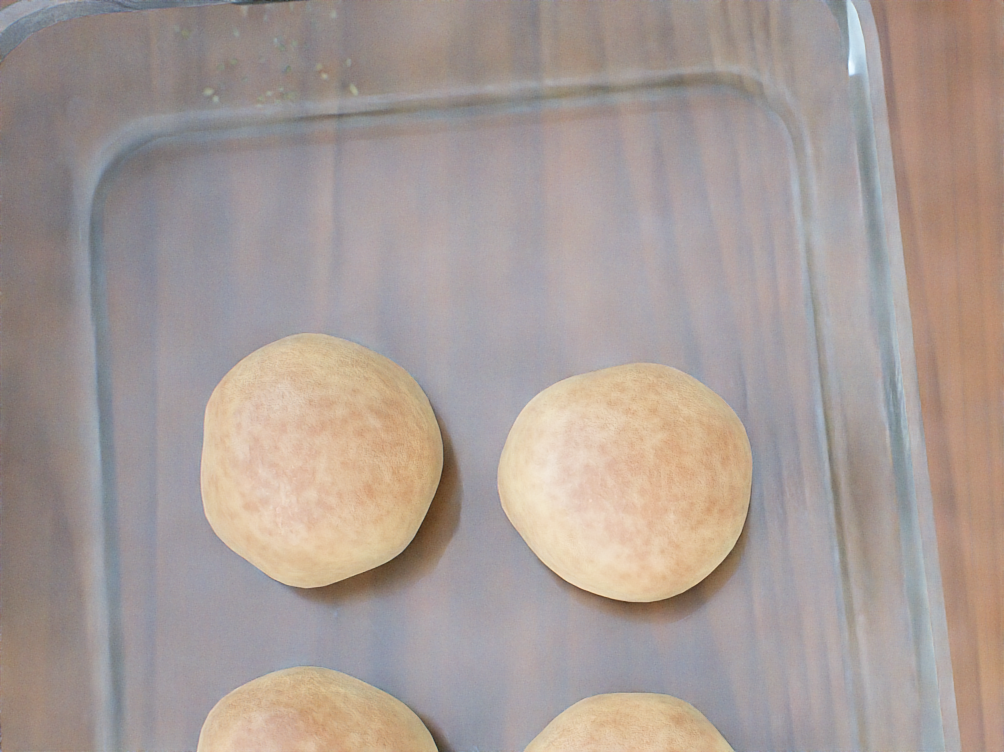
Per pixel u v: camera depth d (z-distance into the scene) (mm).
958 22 597
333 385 528
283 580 541
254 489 523
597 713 520
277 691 519
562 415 527
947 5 598
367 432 525
